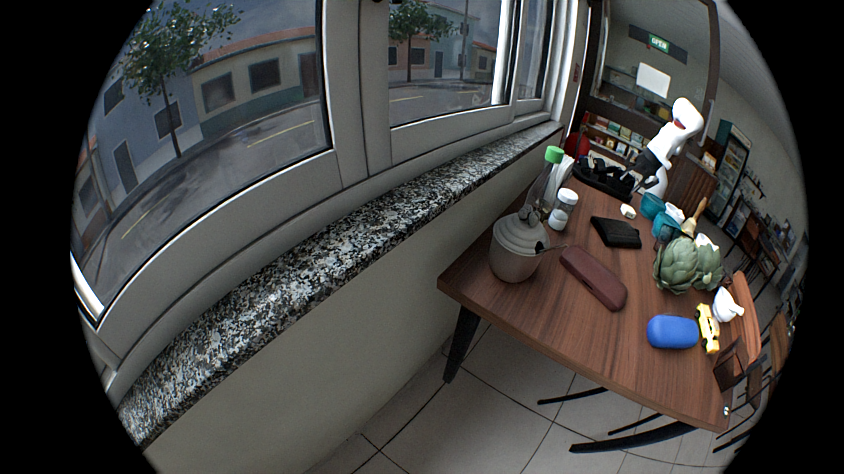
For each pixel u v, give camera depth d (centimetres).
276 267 20.5
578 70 83.4
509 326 30.8
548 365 90.4
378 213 28.1
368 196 29.3
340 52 16.6
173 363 8.9
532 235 29.8
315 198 23.4
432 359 87.7
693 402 13.5
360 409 52.6
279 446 26.3
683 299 30.9
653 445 42.0
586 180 65.0
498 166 40.9
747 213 138.8
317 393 31.5
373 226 26.2
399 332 48.1
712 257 27.8
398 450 61.6
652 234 48.4
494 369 90.4
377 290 33.8
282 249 21.7
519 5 33.2
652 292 33.3
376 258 24.5
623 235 43.5
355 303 30.6
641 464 36.5
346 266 21.5
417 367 77.9
